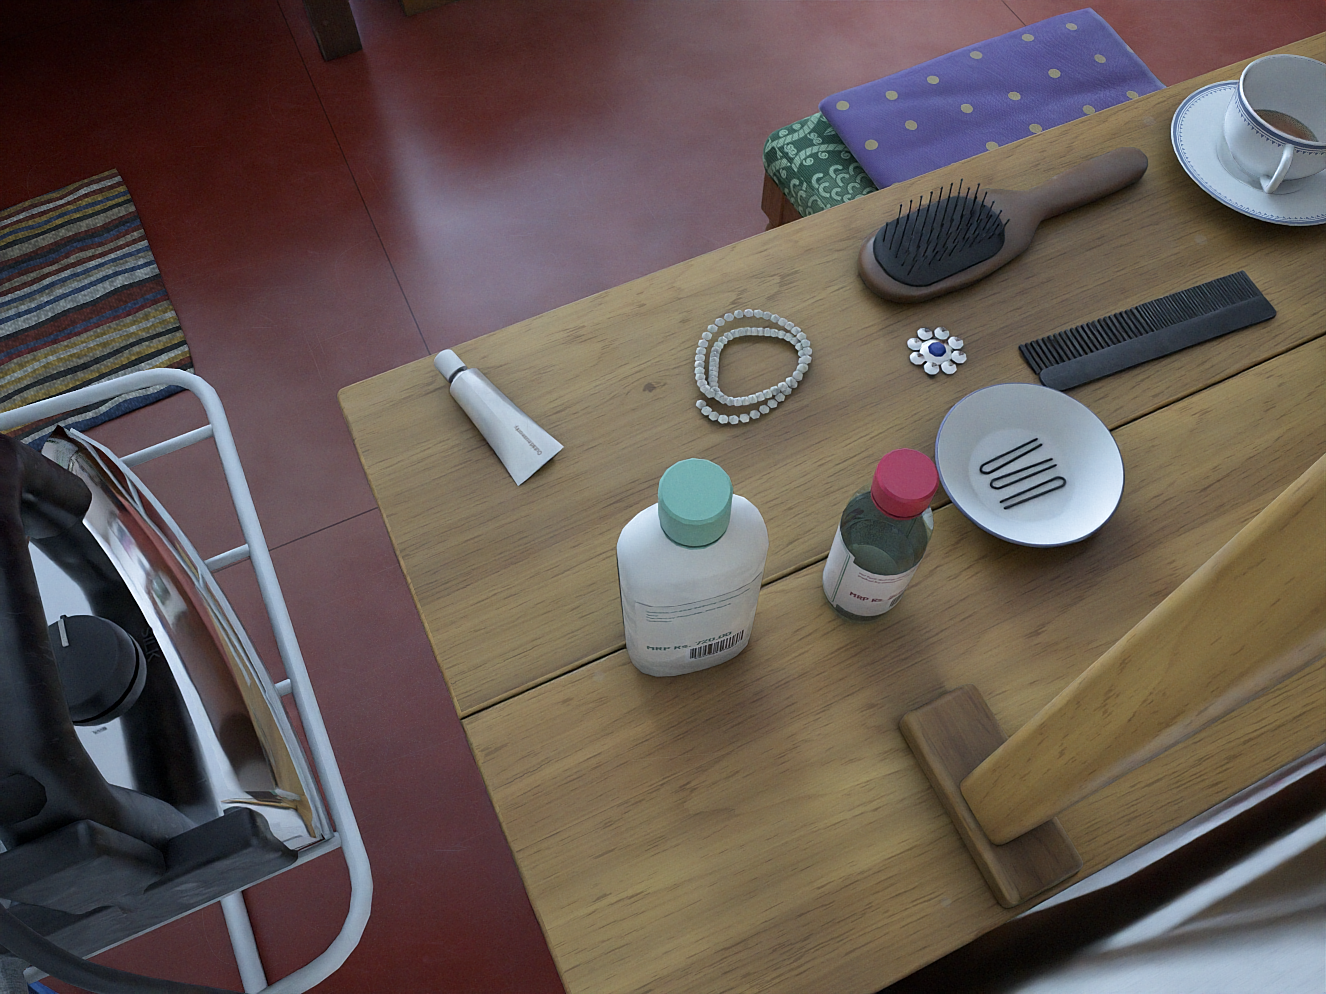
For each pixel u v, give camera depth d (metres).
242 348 1.546
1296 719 0.560
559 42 1.849
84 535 0.401
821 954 0.507
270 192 1.687
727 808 0.540
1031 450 0.627
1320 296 0.692
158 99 1.788
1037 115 1.103
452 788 1.252
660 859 0.528
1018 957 0.674
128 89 1.800
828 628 0.585
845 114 1.102
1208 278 0.699
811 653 0.578
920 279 0.673
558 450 0.630
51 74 1.820
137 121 1.764
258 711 0.389
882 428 0.644
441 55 1.834
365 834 1.227
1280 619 0.261
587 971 0.504
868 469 0.631
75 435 0.451
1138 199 0.731
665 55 1.833
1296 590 0.252
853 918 0.515
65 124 1.762
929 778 0.539
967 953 0.959
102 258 1.619
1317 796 0.657
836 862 0.527
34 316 1.568
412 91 1.793
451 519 0.616
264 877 0.392
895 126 1.094
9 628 0.309
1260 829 0.650
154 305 1.577
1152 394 0.656
